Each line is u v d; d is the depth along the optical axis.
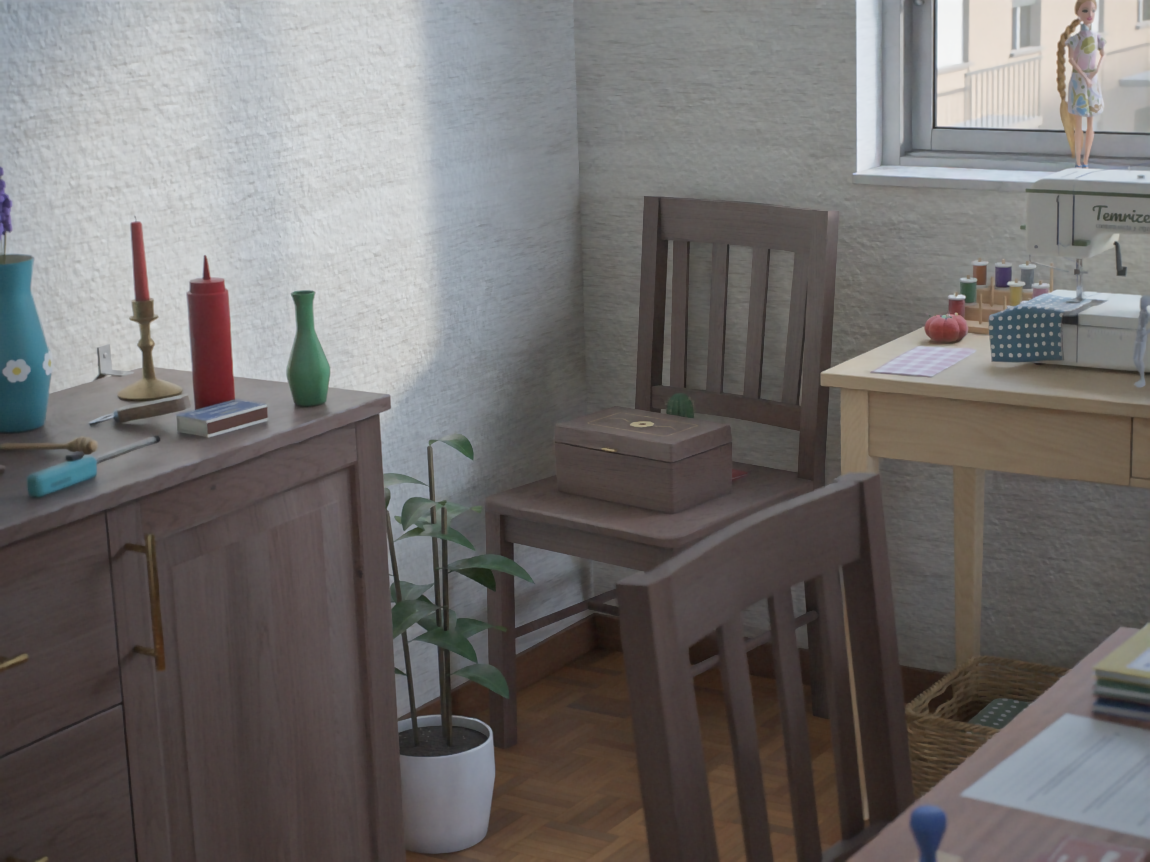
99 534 2.609
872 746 2.206
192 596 2.758
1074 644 3.906
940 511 3.990
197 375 2.939
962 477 3.845
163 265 3.318
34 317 2.877
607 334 4.292
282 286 3.551
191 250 3.365
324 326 3.650
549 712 4.125
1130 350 3.328
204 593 2.776
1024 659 3.965
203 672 2.790
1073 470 3.273
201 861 2.823
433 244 3.878
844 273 3.988
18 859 2.528
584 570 4.410
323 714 3.003
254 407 2.889
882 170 3.931
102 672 2.637
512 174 4.059
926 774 3.721
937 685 3.747
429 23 3.804
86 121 3.156
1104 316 3.338
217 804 2.838
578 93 4.206
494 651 3.928
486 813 3.569
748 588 2.030
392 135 3.750
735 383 4.161
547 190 4.161
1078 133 3.720
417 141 3.810
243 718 2.864
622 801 3.718
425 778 3.490
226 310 2.929
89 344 3.206
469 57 3.911
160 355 3.332
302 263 3.587
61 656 2.577
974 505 3.845
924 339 3.642
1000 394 3.278
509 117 4.033
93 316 3.207
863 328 3.992
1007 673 3.855
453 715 3.655
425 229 3.854
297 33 3.519
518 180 4.077
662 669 1.874
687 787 1.905
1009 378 3.346
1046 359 3.385
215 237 3.407
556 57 4.141
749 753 2.032
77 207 3.159
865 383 3.395
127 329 3.268
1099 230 3.341
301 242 3.579
